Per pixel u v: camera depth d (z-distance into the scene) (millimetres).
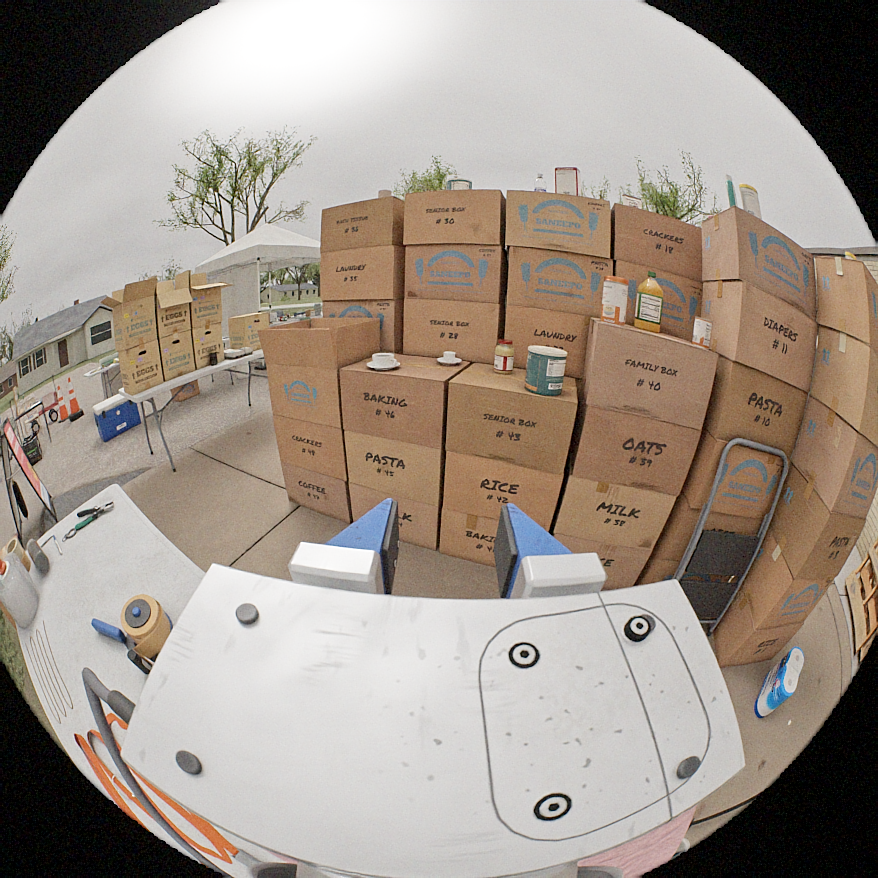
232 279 5011
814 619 593
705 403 933
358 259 1663
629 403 1071
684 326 1181
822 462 503
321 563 83
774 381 712
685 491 1116
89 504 661
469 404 1317
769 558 754
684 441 1023
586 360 1350
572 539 1375
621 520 1249
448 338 1672
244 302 5077
